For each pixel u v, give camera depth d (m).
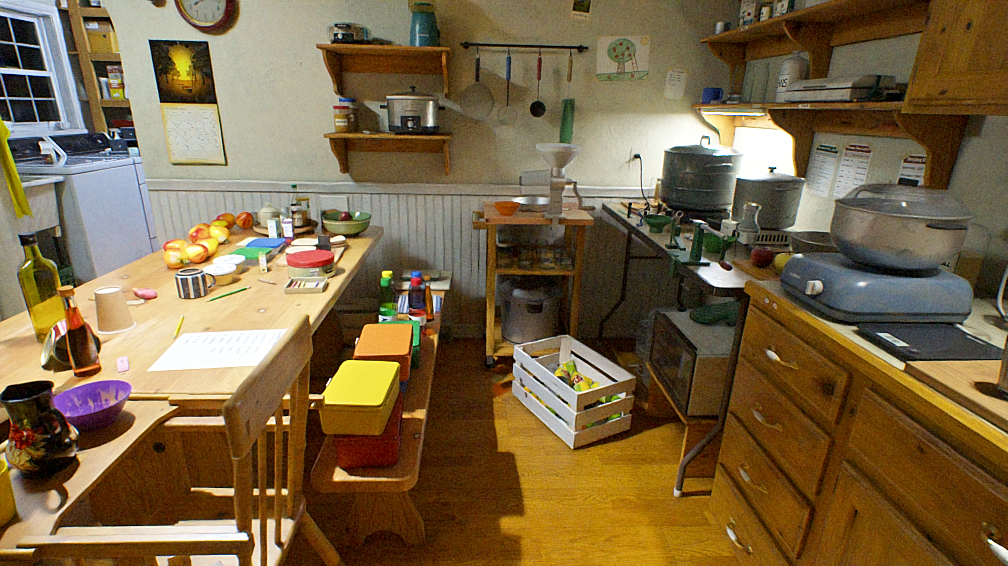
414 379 1.813
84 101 4.669
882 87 1.666
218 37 2.614
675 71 2.758
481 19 2.637
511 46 2.638
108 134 4.704
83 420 0.964
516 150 2.861
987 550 0.781
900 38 1.712
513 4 2.620
